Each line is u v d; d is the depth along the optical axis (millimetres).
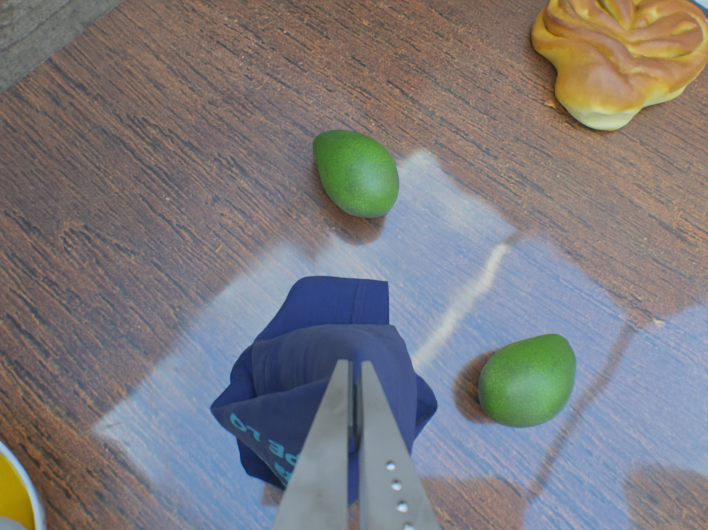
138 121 412
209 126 417
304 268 391
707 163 455
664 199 441
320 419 172
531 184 432
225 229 394
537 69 466
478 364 384
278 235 397
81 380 353
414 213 413
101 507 332
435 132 437
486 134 441
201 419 353
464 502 355
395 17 467
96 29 432
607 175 442
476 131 441
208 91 426
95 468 338
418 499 147
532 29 469
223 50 439
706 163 455
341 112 433
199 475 343
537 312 400
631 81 421
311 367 265
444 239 410
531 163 438
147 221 389
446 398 374
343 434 167
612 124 444
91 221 385
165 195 397
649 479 372
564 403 333
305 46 448
